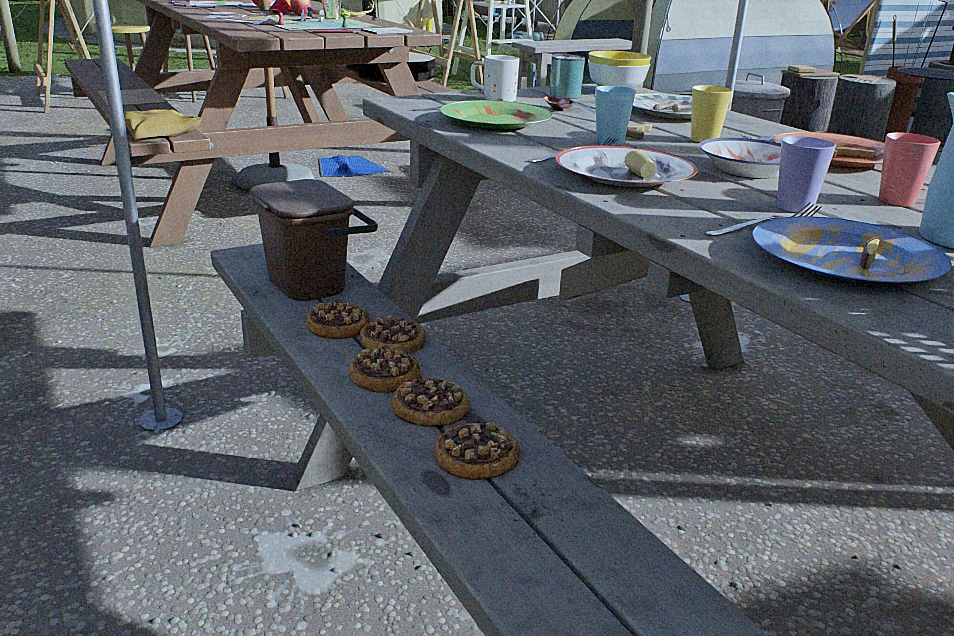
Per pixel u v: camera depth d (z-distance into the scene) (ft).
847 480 6.094
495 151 4.656
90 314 8.088
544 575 3.015
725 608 2.902
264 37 8.693
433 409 3.884
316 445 5.650
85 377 6.995
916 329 2.719
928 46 16.736
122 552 5.103
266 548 5.188
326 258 5.028
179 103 17.264
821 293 2.965
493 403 4.091
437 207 5.386
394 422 3.899
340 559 5.125
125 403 6.650
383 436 3.789
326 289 5.128
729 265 3.182
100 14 5.133
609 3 23.785
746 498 5.849
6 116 15.573
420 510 3.321
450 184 5.367
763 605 4.915
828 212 3.859
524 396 7.003
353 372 4.201
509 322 8.306
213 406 6.663
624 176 4.237
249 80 13.554
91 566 4.983
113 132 5.453
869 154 4.800
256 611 4.713
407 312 5.593
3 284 8.647
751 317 8.652
